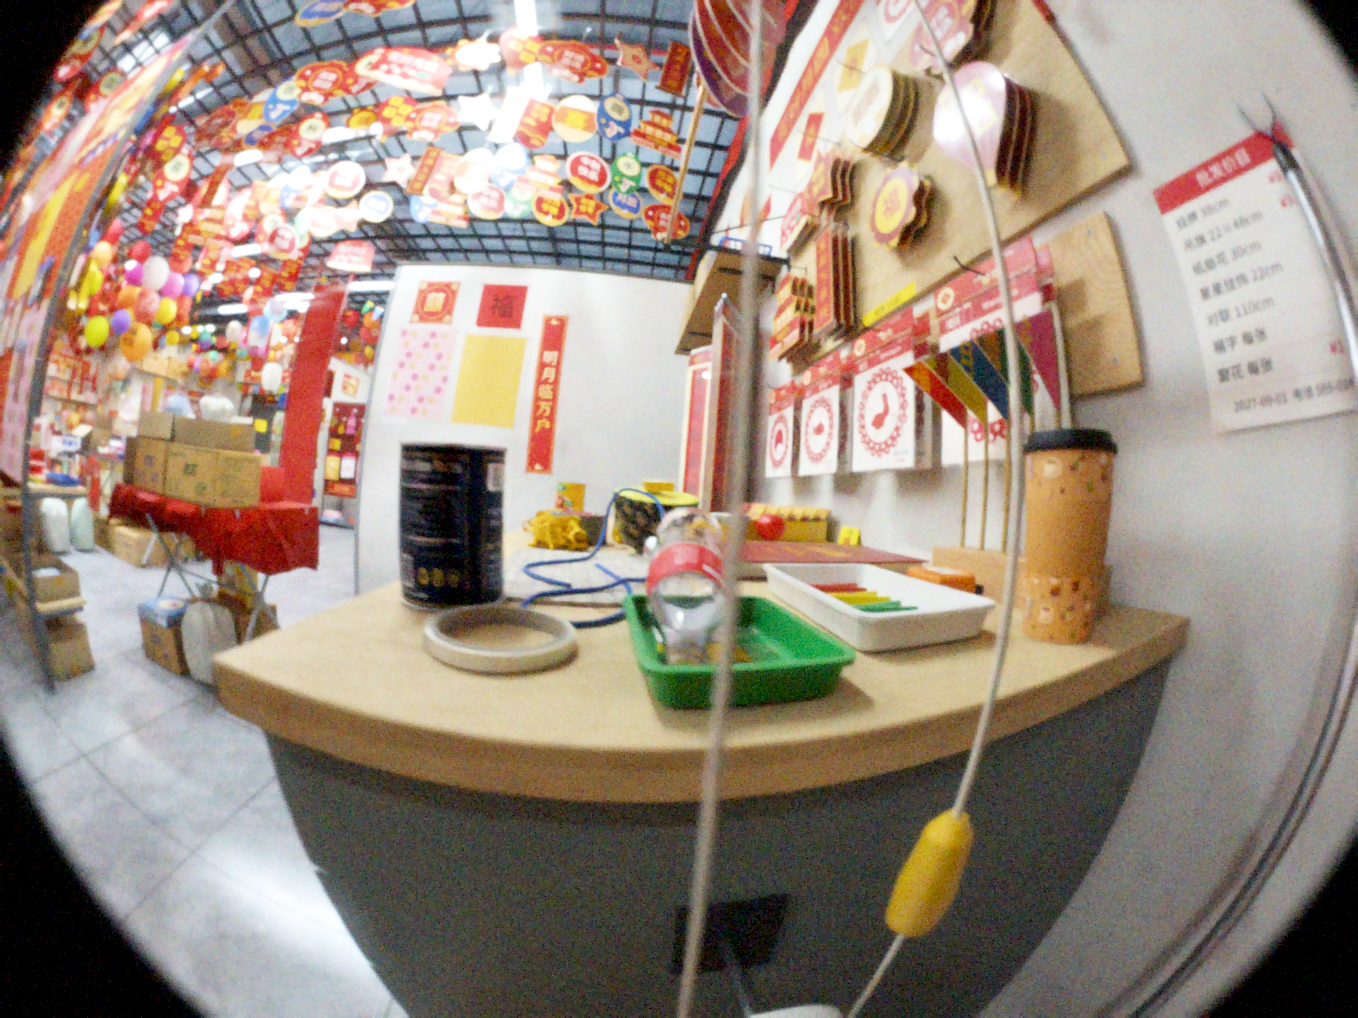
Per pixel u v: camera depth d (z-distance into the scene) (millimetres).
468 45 1244
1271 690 121
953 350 341
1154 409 305
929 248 689
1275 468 164
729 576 83
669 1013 134
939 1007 173
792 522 981
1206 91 139
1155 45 170
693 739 152
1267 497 170
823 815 165
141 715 441
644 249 3977
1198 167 193
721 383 1547
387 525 2475
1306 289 110
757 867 157
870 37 826
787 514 993
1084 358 389
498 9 1730
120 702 399
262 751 698
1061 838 203
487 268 2722
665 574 244
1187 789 164
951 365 398
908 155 727
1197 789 152
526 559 480
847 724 165
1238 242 175
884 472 841
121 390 3029
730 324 1621
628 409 2849
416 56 1200
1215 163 170
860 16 862
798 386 1217
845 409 934
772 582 423
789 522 979
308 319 3498
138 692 509
